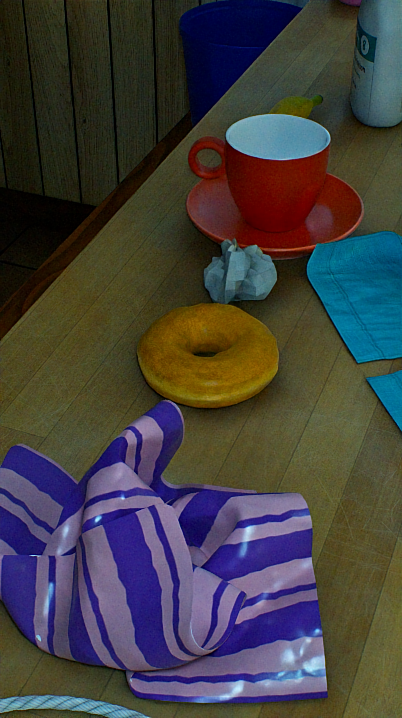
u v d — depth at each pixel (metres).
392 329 0.776
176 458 0.664
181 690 0.519
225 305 0.743
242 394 0.688
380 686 0.526
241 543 0.535
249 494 0.550
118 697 0.521
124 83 2.040
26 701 0.512
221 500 0.549
